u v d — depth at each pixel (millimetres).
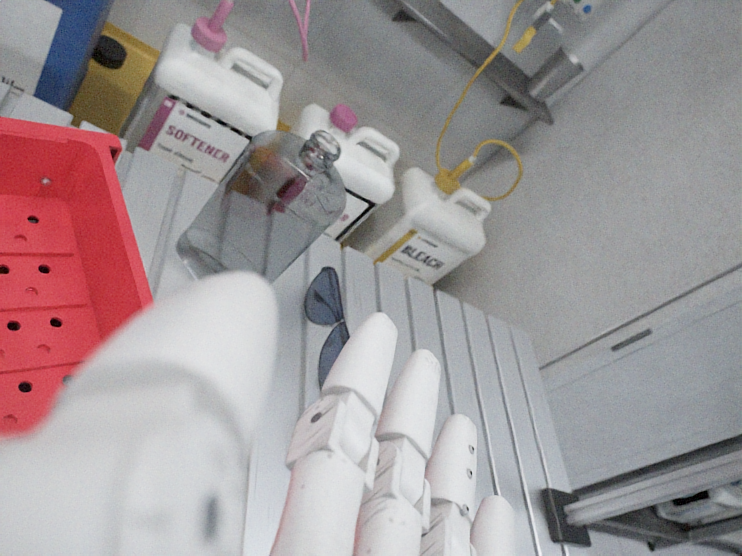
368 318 140
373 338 132
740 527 1934
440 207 1036
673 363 962
